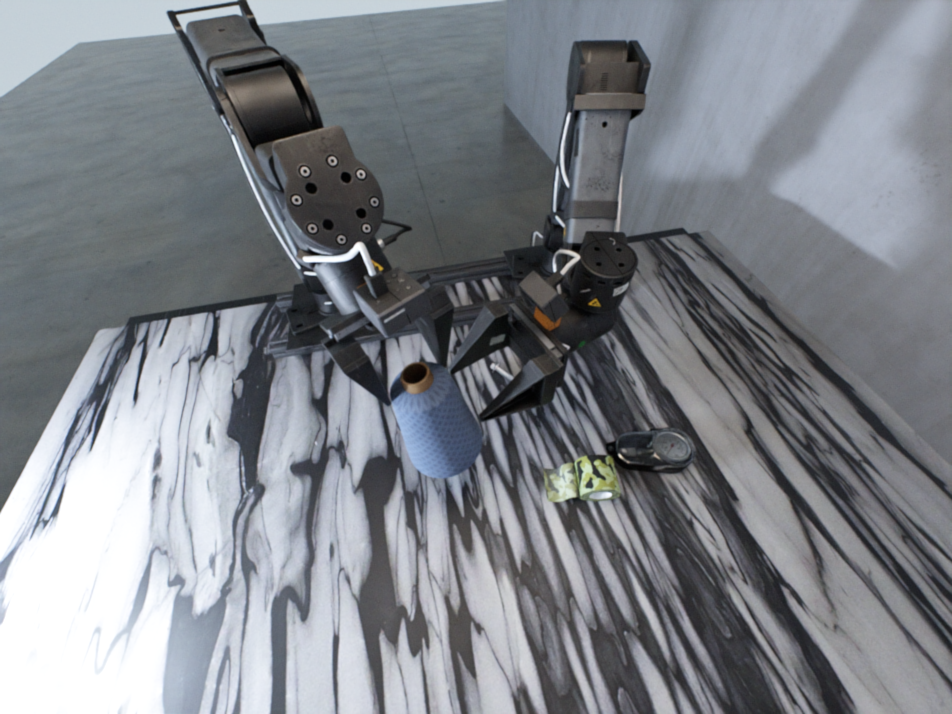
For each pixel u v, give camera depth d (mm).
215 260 2148
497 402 421
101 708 437
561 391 678
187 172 2812
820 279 1134
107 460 625
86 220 2451
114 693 444
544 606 483
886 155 926
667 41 1501
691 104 1453
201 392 702
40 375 1680
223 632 477
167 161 2934
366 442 630
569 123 532
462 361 473
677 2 1417
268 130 283
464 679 442
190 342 780
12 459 1436
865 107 945
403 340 764
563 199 638
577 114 469
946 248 859
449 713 424
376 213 251
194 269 2105
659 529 534
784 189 1181
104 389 714
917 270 915
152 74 4290
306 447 628
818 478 570
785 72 1107
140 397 700
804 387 667
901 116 885
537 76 2681
